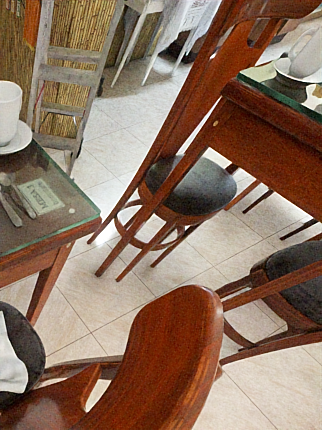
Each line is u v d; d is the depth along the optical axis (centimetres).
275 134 47.6
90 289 119.4
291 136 46.0
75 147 118.6
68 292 118.7
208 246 130.7
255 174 52.9
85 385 27.7
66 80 101.5
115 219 105.3
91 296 117.8
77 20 111.4
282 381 101.5
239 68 65.7
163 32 170.7
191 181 78.1
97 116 180.7
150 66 187.4
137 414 15.7
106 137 170.1
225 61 63.5
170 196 77.9
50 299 117.0
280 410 96.8
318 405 97.6
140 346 21.4
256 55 63.4
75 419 22.4
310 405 97.6
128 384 19.4
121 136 170.7
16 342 55.7
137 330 23.1
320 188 45.9
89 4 108.4
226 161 159.9
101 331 110.4
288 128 44.7
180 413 13.2
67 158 160.6
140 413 15.5
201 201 75.3
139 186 88.5
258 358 105.5
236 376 102.2
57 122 153.0
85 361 33.7
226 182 78.2
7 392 51.6
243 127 51.1
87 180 151.8
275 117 45.4
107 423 17.3
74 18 110.2
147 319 22.2
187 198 75.9
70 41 117.4
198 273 123.5
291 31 243.1
